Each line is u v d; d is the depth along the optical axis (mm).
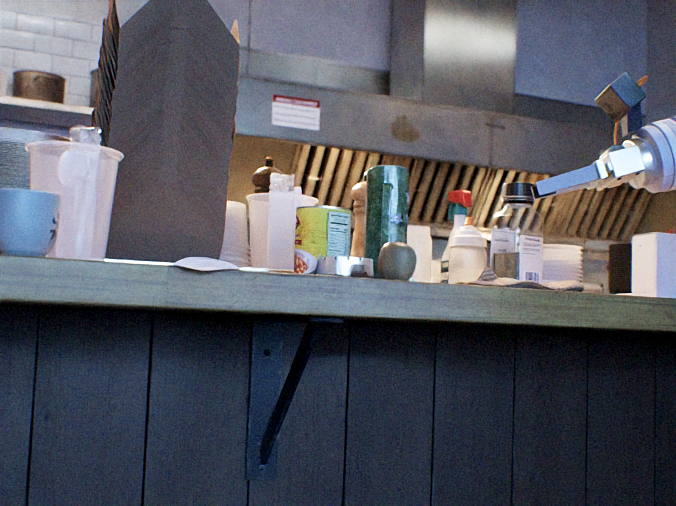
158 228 1240
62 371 1111
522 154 3938
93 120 1278
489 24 4174
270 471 1204
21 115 3558
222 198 1275
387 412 1287
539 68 4765
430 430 1313
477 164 3841
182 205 1248
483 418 1351
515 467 1368
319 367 1249
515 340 1384
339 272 1091
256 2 4139
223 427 1189
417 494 1298
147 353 1154
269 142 3779
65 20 3787
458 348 1341
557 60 4816
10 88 3680
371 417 1276
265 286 956
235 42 1292
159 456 1152
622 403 1458
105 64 1239
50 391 1104
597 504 1426
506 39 4207
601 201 4585
